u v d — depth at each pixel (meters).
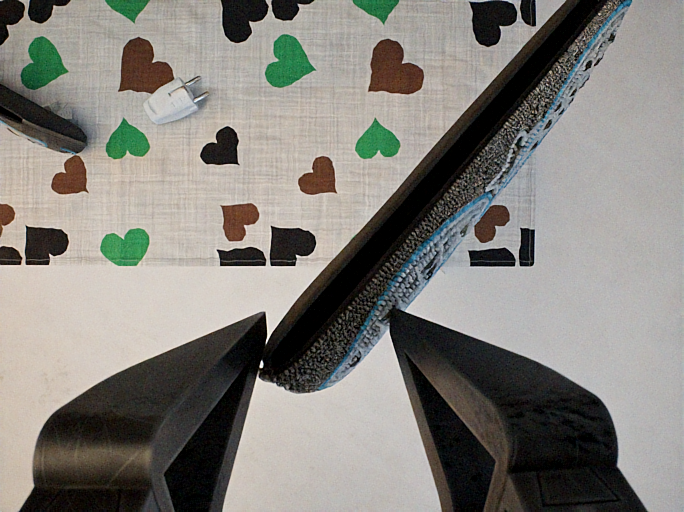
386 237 0.236
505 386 0.079
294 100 0.469
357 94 0.469
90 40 0.465
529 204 0.474
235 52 0.467
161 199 0.470
